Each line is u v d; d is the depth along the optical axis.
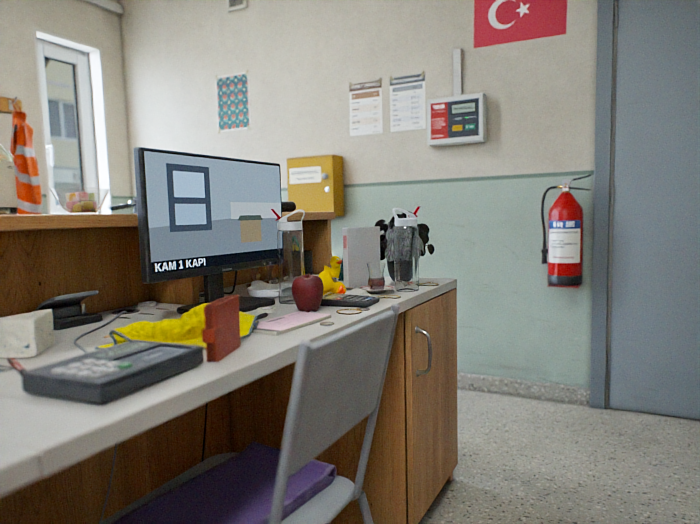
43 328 0.954
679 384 2.438
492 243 2.785
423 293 1.554
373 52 2.990
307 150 3.254
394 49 2.931
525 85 2.633
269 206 1.490
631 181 2.447
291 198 3.188
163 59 3.727
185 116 3.684
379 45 2.970
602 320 2.547
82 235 1.307
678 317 2.414
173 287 1.450
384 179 3.035
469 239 2.839
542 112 2.609
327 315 1.189
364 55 3.017
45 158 3.404
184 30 3.613
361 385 0.875
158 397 0.691
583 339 2.623
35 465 0.534
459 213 2.851
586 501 1.772
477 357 2.882
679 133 2.343
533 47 2.599
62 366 0.734
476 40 2.721
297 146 3.284
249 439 1.778
